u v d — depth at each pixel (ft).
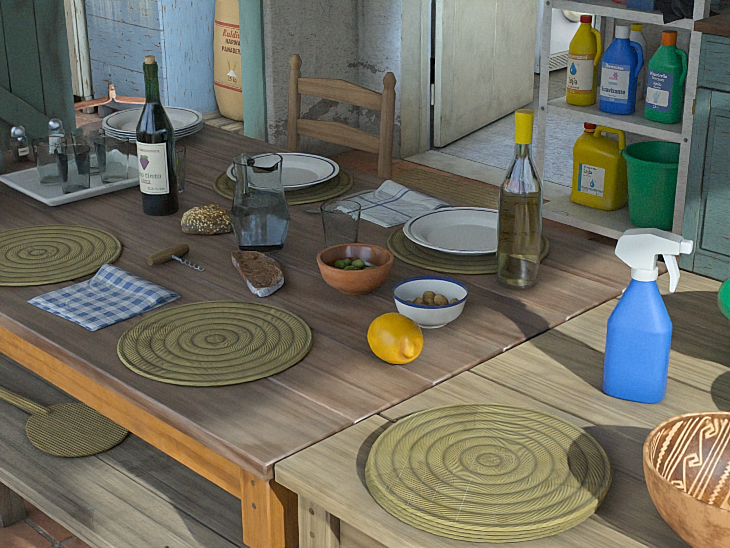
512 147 17.920
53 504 6.552
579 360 5.917
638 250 5.298
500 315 6.414
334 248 6.841
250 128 17.050
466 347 6.059
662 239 5.233
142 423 5.954
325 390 5.645
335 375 5.785
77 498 6.602
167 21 17.818
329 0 16.776
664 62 12.737
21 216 7.900
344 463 5.046
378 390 5.642
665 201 13.308
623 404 5.503
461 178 16.569
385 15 16.884
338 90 10.183
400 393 5.613
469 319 6.369
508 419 5.222
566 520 4.529
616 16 12.757
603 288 6.741
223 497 6.603
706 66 11.803
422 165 17.151
